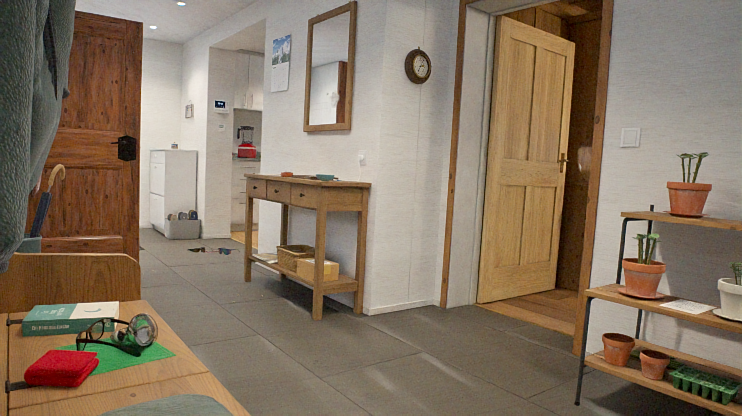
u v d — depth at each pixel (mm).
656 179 2146
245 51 6158
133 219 3813
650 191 2168
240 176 6025
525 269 3605
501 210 3380
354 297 3003
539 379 2151
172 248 4761
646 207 2184
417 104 3027
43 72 349
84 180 3578
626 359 1846
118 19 3586
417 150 3069
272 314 2887
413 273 3162
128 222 3793
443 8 3072
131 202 3791
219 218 5514
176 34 5506
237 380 1988
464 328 2819
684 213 1861
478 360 2343
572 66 3700
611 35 2291
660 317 2138
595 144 2361
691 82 2018
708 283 1981
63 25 379
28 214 3387
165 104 5957
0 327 1155
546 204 3701
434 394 1963
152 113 5878
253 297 3221
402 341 2561
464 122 3110
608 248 2331
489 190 3265
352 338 2560
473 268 3297
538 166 3564
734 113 1893
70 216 3546
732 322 1502
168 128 6011
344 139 3167
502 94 3236
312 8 3469
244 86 6181
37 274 1298
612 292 1849
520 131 3415
